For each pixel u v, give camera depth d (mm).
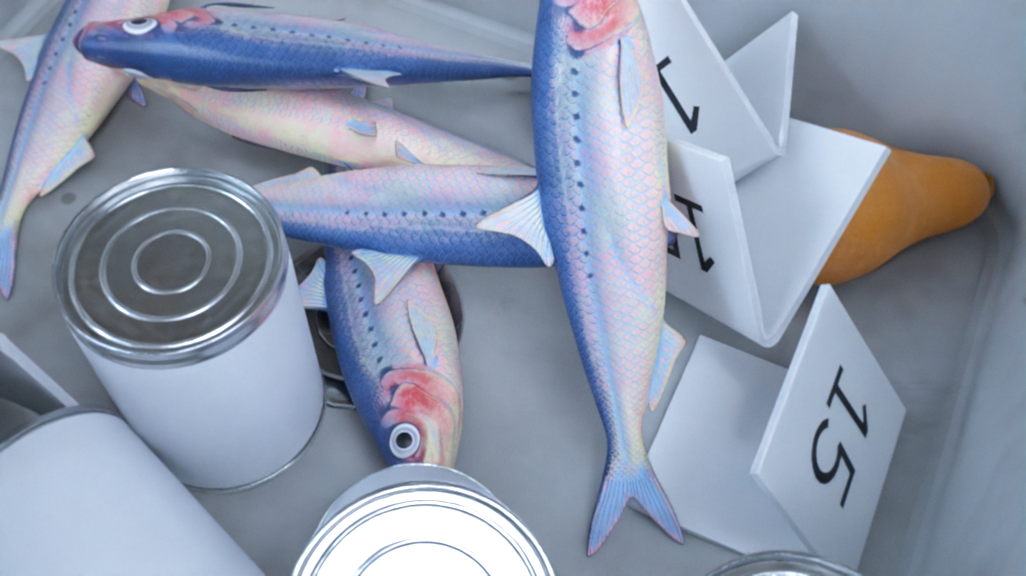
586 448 478
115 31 456
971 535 402
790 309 451
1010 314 480
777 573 337
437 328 470
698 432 478
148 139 567
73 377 493
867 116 547
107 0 572
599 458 476
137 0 575
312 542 319
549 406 488
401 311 473
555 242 438
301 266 525
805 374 422
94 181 552
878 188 476
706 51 473
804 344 424
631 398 442
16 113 575
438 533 327
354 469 471
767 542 452
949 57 504
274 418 435
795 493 412
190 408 403
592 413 487
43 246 531
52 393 400
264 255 399
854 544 441
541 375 497
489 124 575
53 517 374
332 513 346
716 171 418
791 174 480
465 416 485
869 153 452
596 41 421
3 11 596
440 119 577
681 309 516
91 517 375
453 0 610
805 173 474
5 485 380
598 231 430
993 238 539
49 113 549
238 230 405
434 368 457
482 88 589
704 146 491
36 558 369
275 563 449
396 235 473
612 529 451
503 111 580
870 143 454
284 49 480
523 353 503
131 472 395
